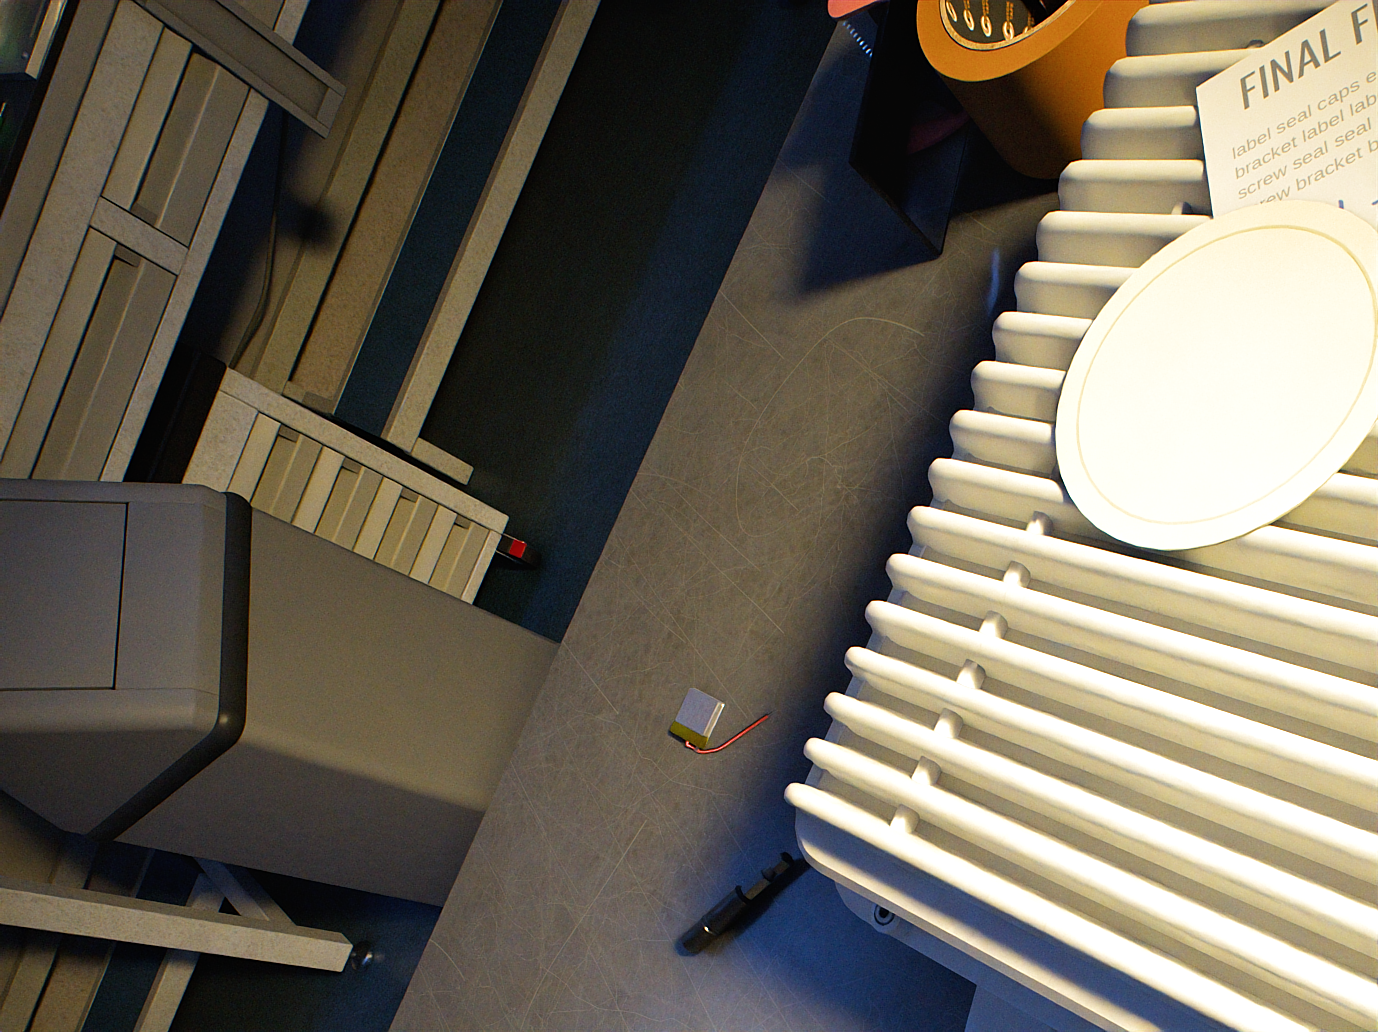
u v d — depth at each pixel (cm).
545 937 52.7
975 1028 35.9
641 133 219.8
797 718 46.0
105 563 132.5
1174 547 25.7
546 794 54.6
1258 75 26.7
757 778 46.7
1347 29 25.6
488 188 214.6
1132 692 25.8
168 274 156.2
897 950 41.0
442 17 234.7
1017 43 38.0
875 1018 41.0
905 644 31.6
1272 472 24.6
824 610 46.2
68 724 126.0
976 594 29.0
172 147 151.9
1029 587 29.6
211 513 138.7
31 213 143.1
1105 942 25.1
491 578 221.8
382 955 219.8
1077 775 27.8
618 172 222.0
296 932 210.5
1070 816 26.6
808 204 51.4
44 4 140.0
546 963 52.3
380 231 243.1
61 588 130.1
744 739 47.5
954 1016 39.1
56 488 134.3
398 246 221.7
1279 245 25.5
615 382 209.7
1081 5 36.6
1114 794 27.1
